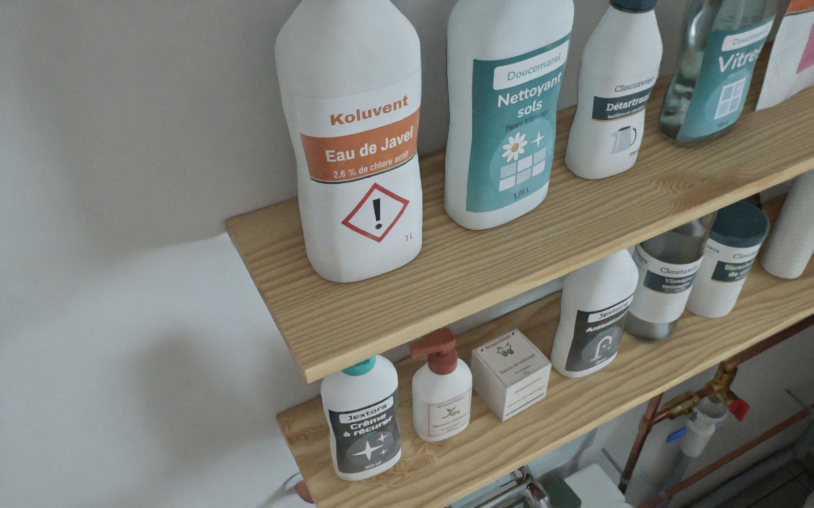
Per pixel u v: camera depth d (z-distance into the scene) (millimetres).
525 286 616
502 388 836
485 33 521
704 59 673
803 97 813
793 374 1867
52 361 672
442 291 598
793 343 1710
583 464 1522
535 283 620
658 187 697
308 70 467
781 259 1027
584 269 818
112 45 522
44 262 604
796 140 752
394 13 481
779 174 716
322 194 541
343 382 703
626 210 672
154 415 785
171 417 800
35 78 510
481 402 898
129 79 544
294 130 513
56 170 560
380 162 534
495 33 521
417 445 854
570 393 907
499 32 521
